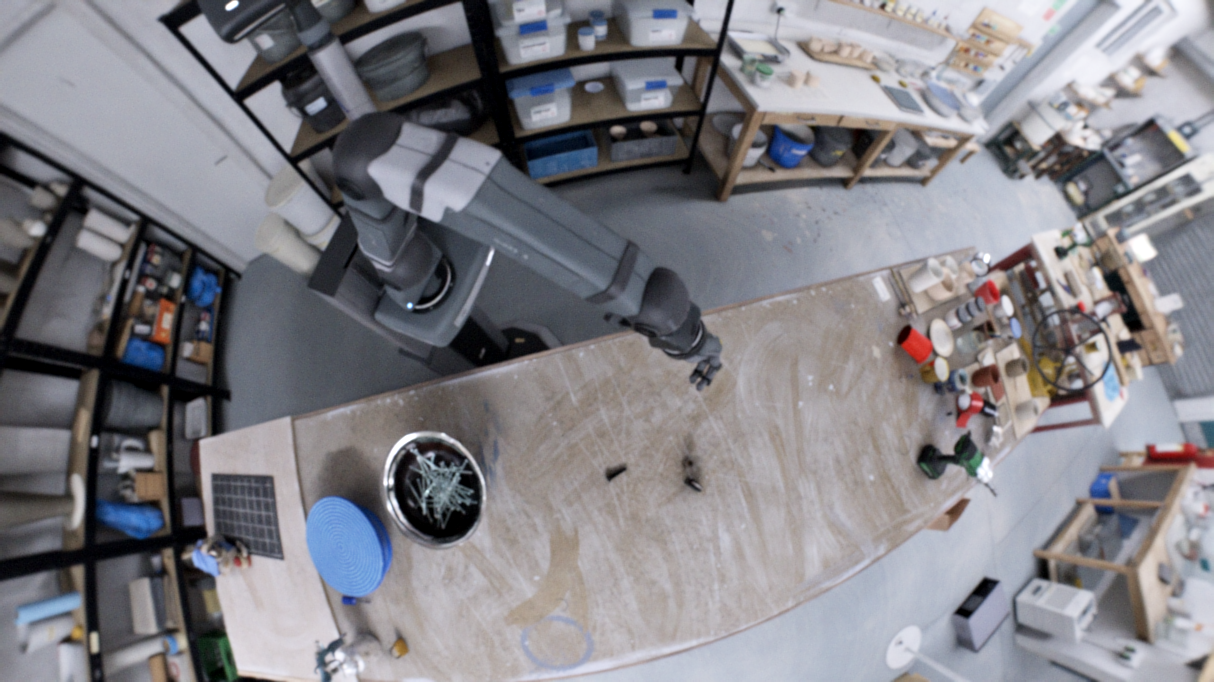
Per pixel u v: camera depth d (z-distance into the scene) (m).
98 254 0.904
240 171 1.414
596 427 0.981
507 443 0.963
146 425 1.096
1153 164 1.667
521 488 0.930
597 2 1.360
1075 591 1.090
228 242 1.824
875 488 0.929
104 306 0.919
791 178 2.158
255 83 0.771
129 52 0.526
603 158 2.153
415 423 0.968
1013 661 1.262
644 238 2.173
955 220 2.396
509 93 1.431
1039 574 1.464
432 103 1.405
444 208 0.306
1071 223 2.678
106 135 0.714
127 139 0.798
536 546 0.887
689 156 2.155
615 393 1.007
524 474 0.941
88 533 0.609
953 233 2.346
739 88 1.569
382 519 0.882
